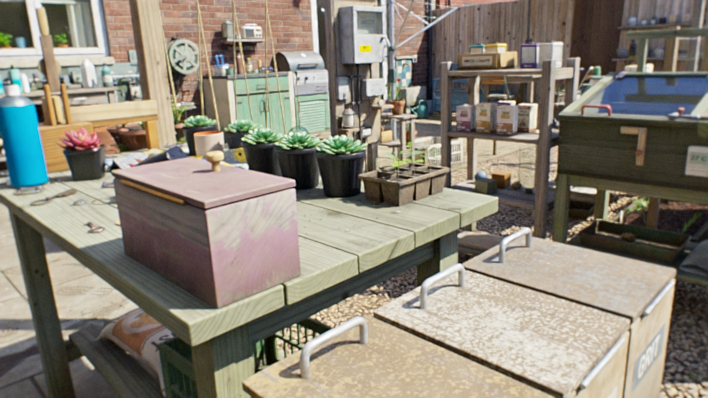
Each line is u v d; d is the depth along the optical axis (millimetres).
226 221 572
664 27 6715
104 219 947
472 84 2519
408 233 809
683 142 1768
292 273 653
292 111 6580
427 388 518
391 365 560
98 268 748
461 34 8874
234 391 682
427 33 9214
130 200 702
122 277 683
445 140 2423
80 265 2763
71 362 1856
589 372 549
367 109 4100
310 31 7336
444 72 2349
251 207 593
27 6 4932
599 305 673
